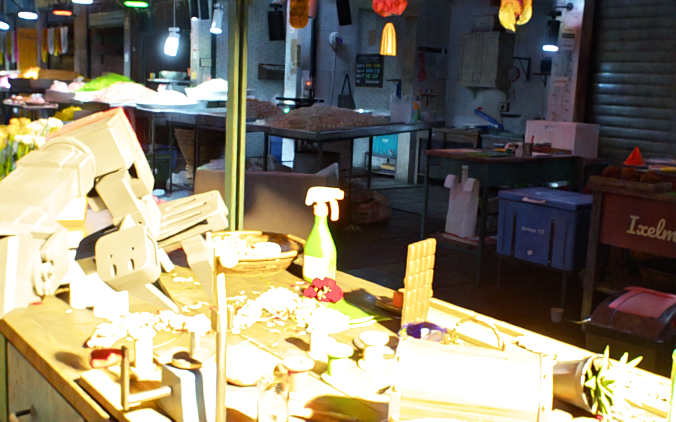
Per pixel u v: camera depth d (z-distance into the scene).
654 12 5.098
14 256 0.351
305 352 1.269
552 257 4.104
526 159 4.596
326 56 8.353
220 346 0.896
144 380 1.072
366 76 10.853
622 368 1.060
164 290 0.780
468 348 0.889
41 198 0.477
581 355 1.256
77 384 1.092
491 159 4.380
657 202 3.590
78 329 1.328
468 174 4.525
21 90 12.644
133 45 11.537
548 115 5.624
